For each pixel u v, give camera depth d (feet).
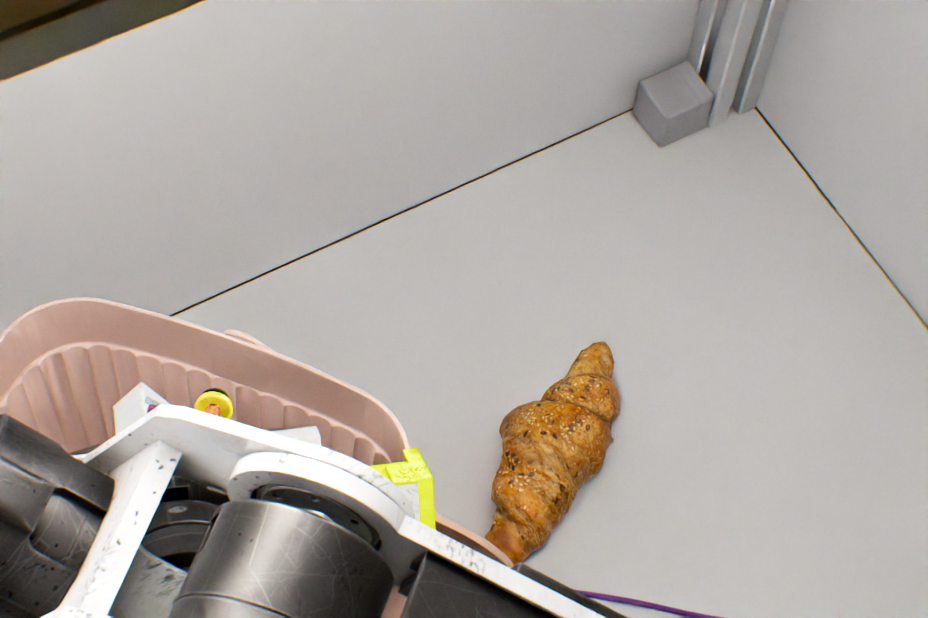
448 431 3.865
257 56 3.400
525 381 3.932
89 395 3.051
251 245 3.914
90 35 1.405
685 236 4.132
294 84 3.530
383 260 4.064
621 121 4.280
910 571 3.758
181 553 1.891
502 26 3.742
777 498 3.824
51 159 3.328
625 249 4.108
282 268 4.042
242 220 3.818
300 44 3.439
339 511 1.781
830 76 3.971
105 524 1.839
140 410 2.517
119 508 1.825
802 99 4.115
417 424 3.870
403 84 3.724
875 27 3.741
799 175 4.229
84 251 3.613
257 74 3.444
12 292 3.597
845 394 3.953
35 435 1.875
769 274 4.093
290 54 3.448
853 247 4.139
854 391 3.957
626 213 4.155
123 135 3.382
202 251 3.833
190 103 3.409
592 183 4.191
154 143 3.450
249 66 3.412
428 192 4.121
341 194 3.937
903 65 3.709
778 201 4.191
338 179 3.883
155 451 1.831
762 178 4.220
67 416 3.073
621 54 4.076
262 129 3.594
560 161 4.217
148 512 1.809
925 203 3.847
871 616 3.705
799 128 4.180
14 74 1.396
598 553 3.745
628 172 4.211
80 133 3.312
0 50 1.367
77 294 3.720
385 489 1.764
